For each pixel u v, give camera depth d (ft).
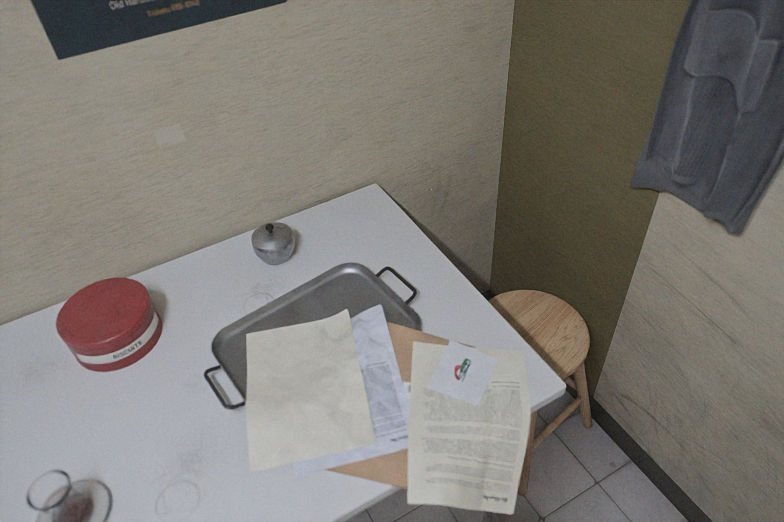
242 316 3.974
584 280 5.199
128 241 4.192
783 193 3.270
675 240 4.093
